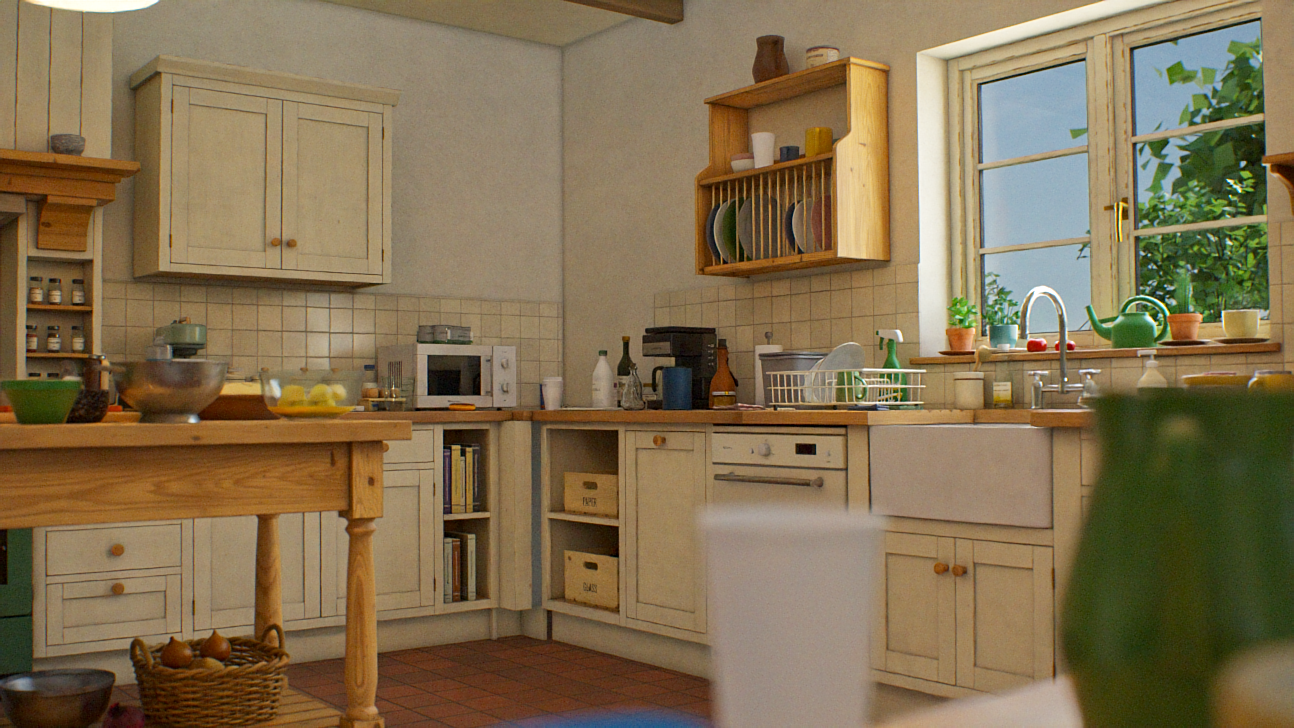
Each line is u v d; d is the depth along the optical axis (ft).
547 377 17.672
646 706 12.995
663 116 17.857
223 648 9.962
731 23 16.746
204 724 9.099
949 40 13.894
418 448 16.092
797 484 12.644
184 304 16.207
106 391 8.715
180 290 16.181
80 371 14.929
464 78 18.822
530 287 19.426
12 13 13.726
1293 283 10.858
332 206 16.378
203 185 15.366
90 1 9.283
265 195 15.833
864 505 12.244
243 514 8.652
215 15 16.569
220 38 16.604
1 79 13.646
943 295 14.411
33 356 14.220
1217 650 1.868
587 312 19.248
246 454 8.677
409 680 14.264
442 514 16.272
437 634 16.361
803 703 1.879
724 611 1.933
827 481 12.586
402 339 18.066
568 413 15.996
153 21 16.077
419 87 18.366
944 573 11.468
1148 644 1.915
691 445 14.301
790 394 14.580
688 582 14.349
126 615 13.889
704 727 1.811
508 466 16.613
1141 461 1.998
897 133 14.471
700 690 13.708
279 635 9.875
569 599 16.390
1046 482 10.611
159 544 14.107
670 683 14.064
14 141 13.717
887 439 11.943
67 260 14.696
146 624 13.993
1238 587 1.882
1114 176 12.908
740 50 16.600
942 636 11.473
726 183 15.764
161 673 9.101
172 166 15.117
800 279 15.635
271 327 16.902
